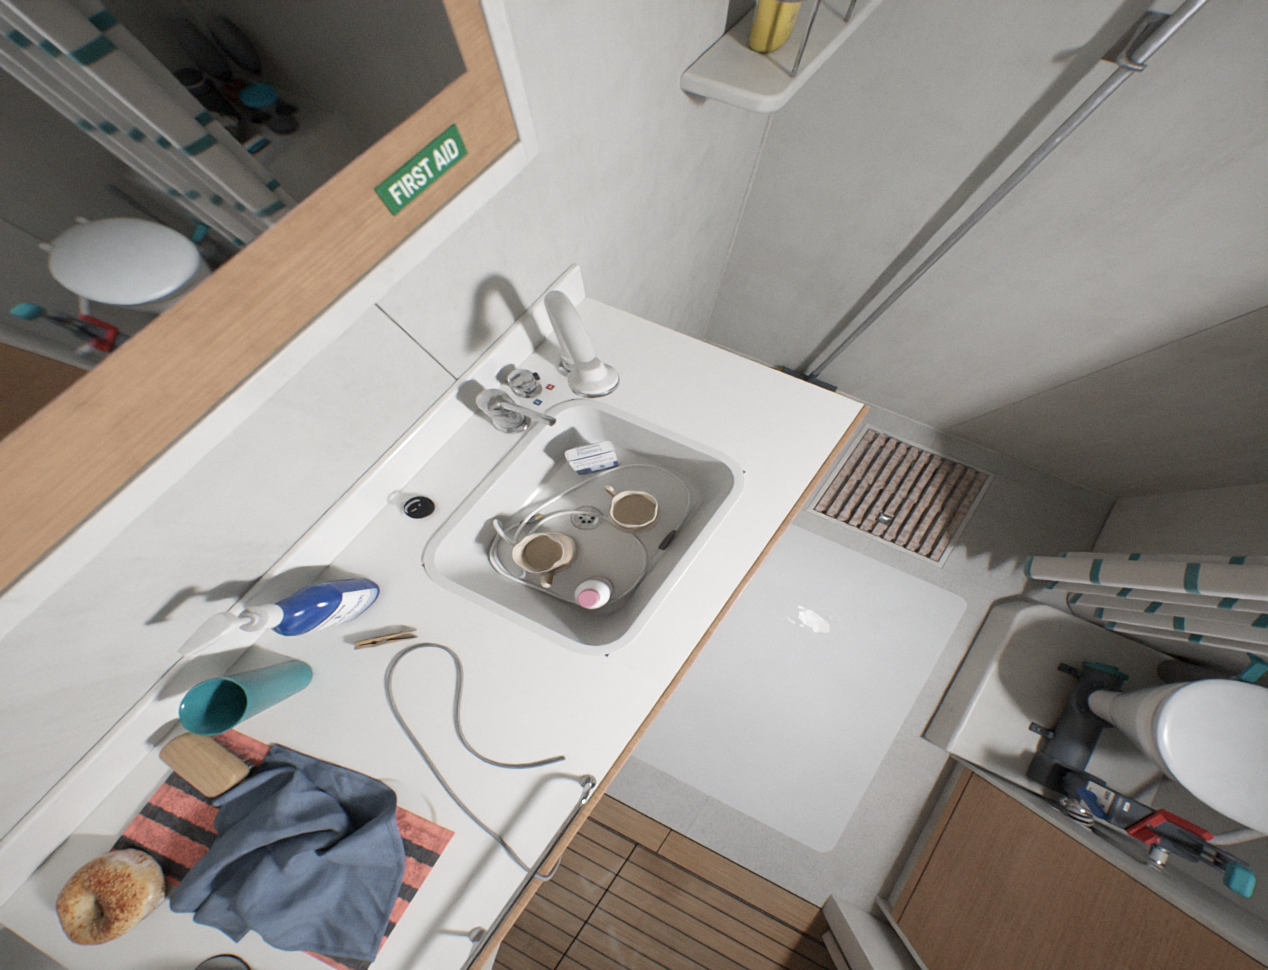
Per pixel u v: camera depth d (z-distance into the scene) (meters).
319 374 0.337
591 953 1.078
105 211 0.114
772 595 1.309
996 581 1.320
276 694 0.415
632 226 0.599
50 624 0.289
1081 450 1.237
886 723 1.214
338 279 0.180
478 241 0.384
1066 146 0.620
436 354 0.435
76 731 0.365
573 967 1.070
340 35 0.130
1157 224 0.661
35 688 0.310
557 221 0.458
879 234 0.874
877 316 1.030
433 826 0.427
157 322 0.140
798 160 0.803
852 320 1.138
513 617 0.482
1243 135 0.538
